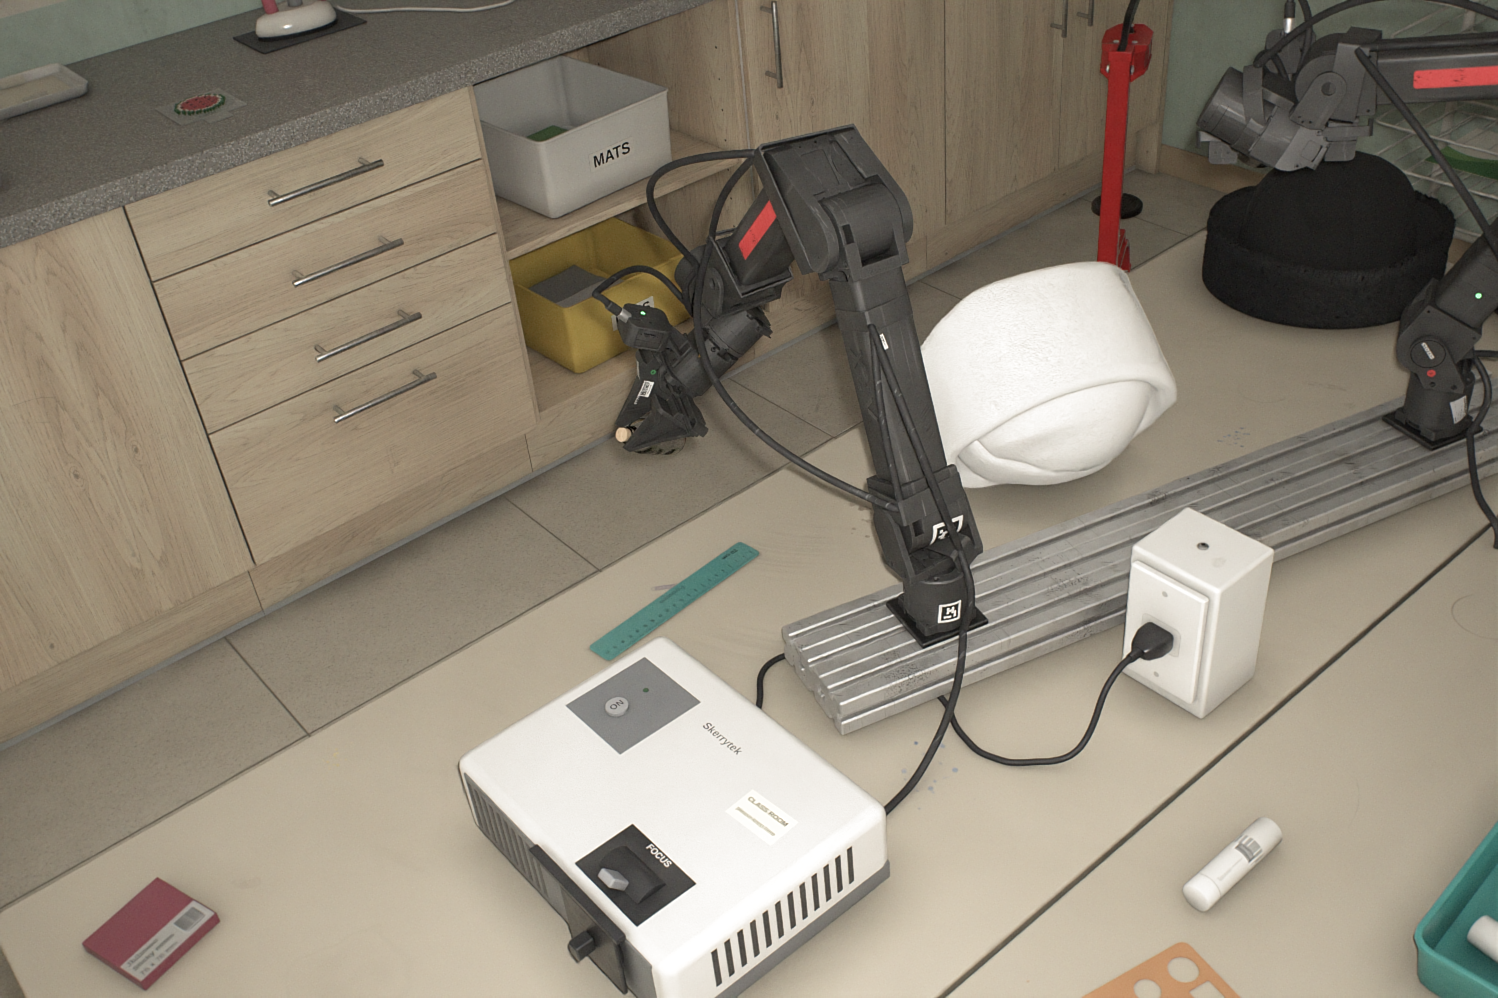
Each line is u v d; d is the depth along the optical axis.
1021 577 1.392
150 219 2.190
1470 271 1.398
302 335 2.435
